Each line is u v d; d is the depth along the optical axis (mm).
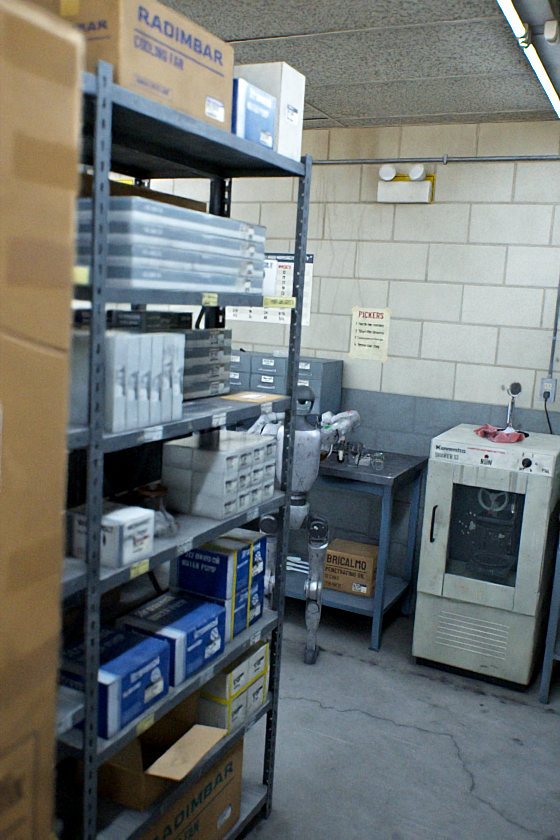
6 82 762
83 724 1660
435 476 3517
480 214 3913
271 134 2039
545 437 3749
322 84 3341
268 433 3538
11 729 883
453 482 3484
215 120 1787
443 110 3661
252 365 4250
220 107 1798
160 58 1582
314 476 3520
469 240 3952
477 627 3531
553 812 2672
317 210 4301
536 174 3773
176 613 2091
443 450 3508
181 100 1663
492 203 3882
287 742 3005
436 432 4151
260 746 2967
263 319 4525
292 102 2123
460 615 3565
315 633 3679
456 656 3597
